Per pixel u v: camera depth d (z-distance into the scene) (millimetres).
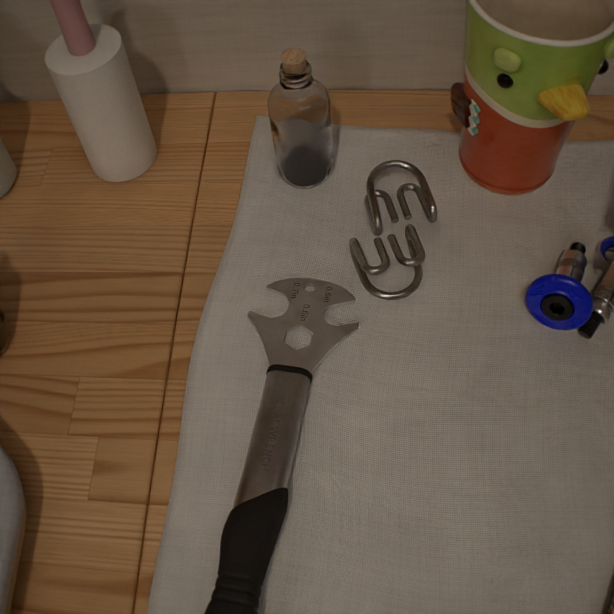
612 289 407
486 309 430
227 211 482
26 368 431
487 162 449
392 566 357
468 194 475
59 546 374
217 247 467
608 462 376
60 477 394
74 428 409
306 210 477
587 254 445
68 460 399
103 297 454
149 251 470
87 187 503
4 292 462
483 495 373
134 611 355
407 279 444
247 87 542
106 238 478
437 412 399
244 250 464
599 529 358
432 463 384
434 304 434
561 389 400
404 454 388
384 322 430
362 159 497
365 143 504
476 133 435
